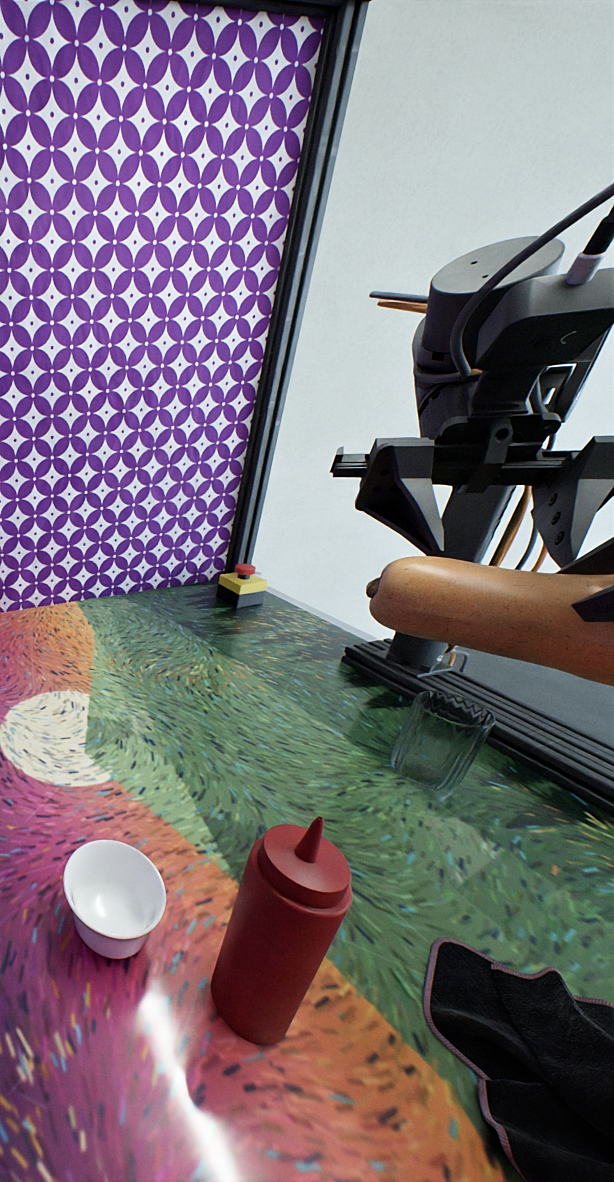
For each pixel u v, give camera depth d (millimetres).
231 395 919
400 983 361
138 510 980
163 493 977
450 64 1163
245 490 1005
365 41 1098
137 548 1020
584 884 422
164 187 740
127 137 701
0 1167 287
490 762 556
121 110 686
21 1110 309
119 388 860
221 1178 278
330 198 1228
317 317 1360
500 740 571
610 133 1339
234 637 857
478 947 381
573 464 283
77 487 925
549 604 234
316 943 272
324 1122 296
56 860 471
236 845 476
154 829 498
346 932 396
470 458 316
